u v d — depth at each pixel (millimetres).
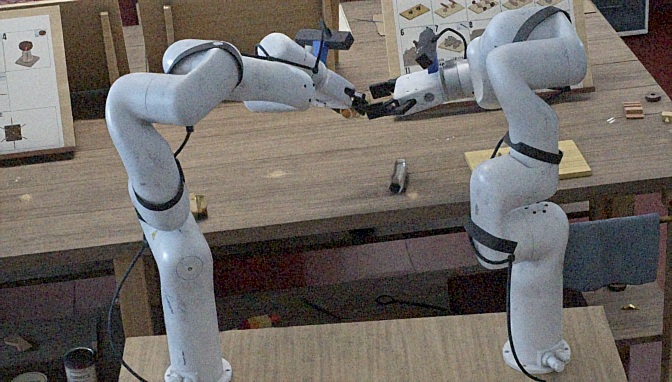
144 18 3485
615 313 3501
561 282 2697
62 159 3359
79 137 3456
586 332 2849
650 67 5564
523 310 2704
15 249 3009
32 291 4417
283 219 3049
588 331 2852
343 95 2971
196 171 3265
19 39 3356
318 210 3073
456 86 2998
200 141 3397
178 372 2742
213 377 2757
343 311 3582
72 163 3338
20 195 3217
